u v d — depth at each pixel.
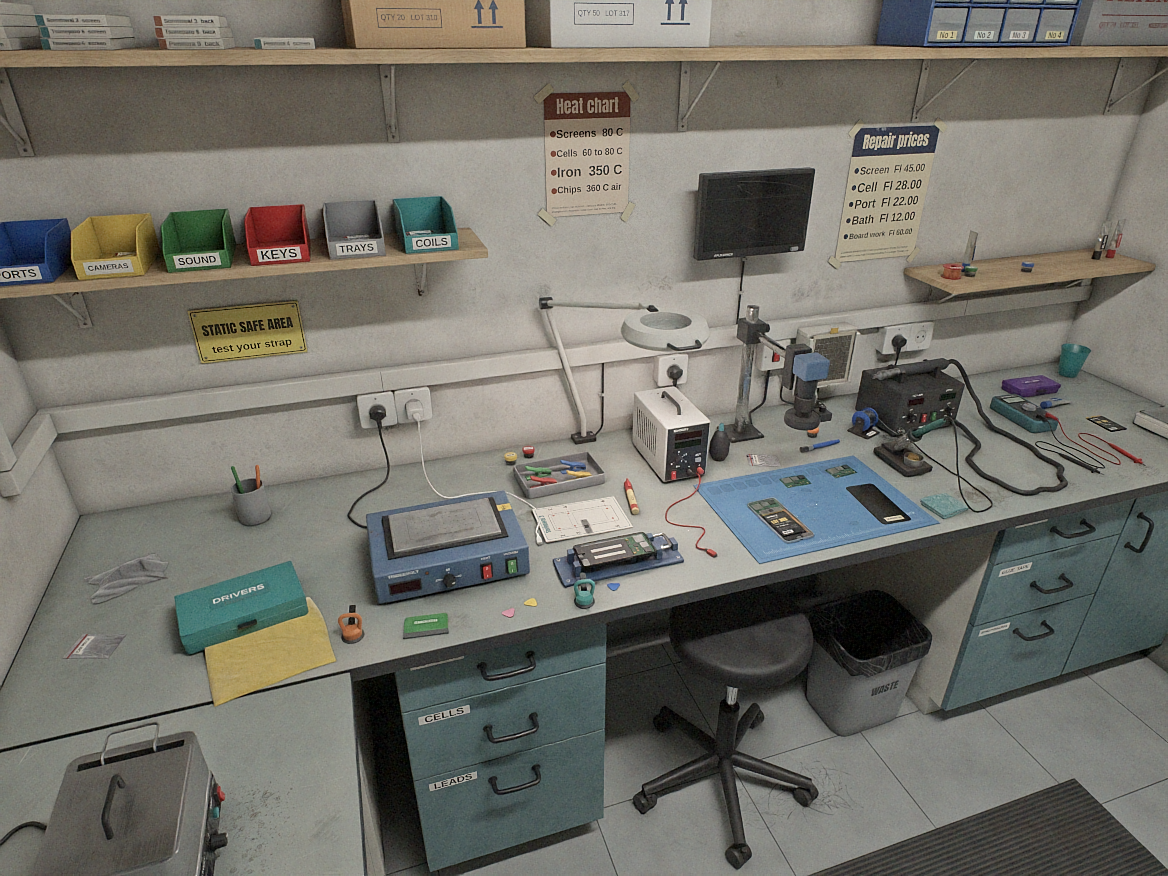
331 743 1.156
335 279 1.639
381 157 1.556
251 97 1.434
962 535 1.671
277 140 1.481
